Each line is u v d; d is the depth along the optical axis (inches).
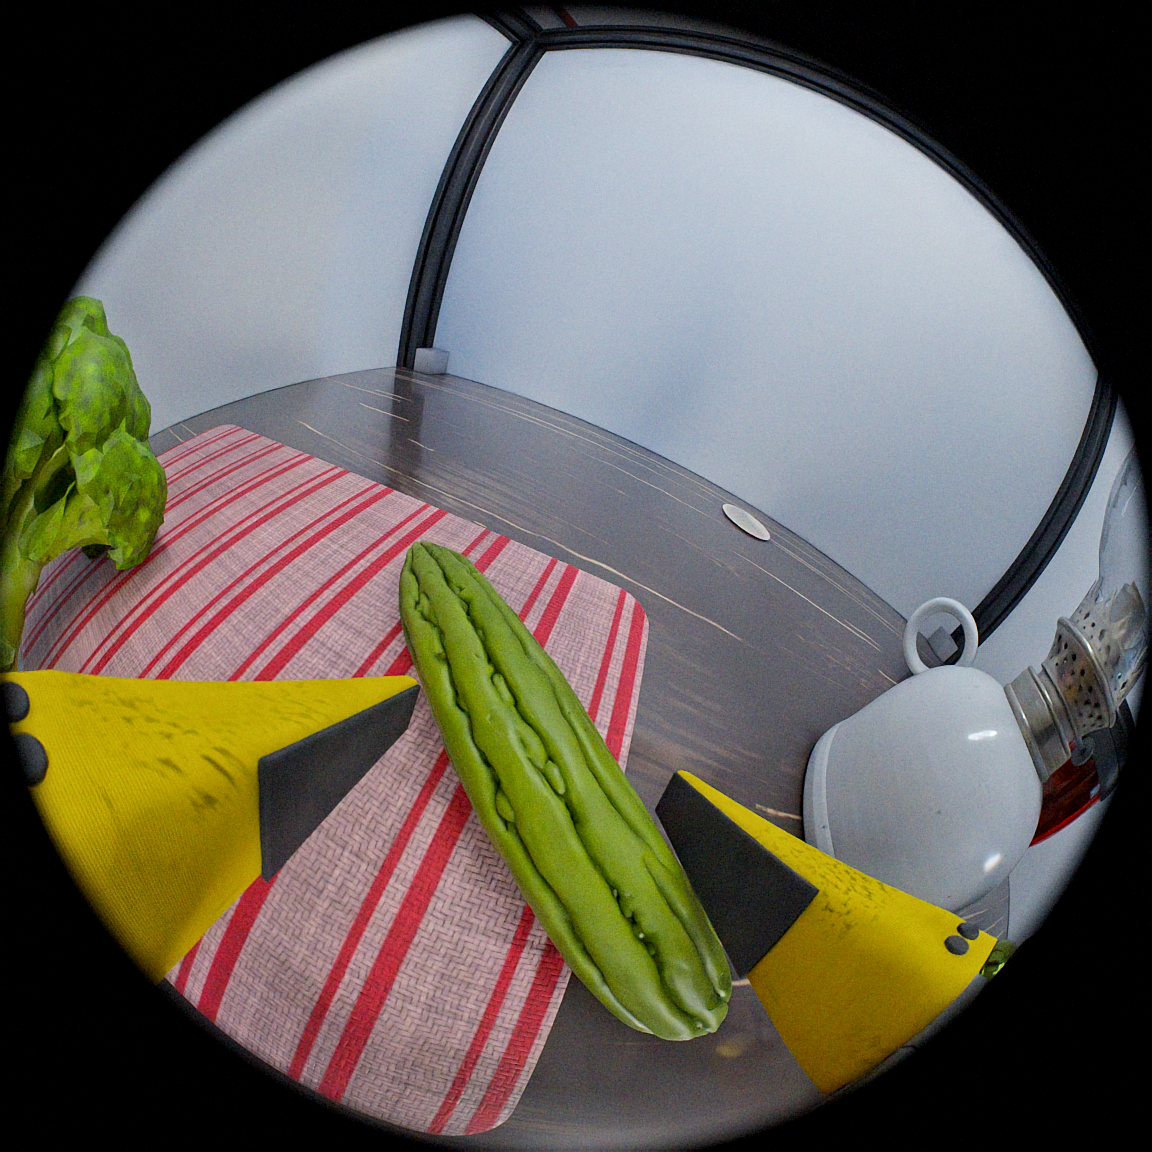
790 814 3.87
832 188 4.14
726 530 11.10
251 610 3.49
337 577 4.53
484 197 9.46
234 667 2.85
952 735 2.12
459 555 4.31
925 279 4.62
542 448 11.06
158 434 5.08
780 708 5.57
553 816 2.03
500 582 5.65
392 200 7.35
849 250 5.98
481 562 5.86
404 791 2.88
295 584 4.12
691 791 2.57
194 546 3.59
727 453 14.08
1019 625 7.29
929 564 11.58
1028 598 6.88
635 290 11.19
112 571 2.19
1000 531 8.05
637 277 10.76
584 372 14.39
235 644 3.05
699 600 7.31
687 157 5.86
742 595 8.16
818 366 10.00
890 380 8.57
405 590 3.64
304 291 7.78
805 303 8.62
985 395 5.70
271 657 3.22
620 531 8.39
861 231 4.99
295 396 9.47
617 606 6.16
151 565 2.85
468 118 4.87
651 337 12.32
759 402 12.14
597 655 5.17
